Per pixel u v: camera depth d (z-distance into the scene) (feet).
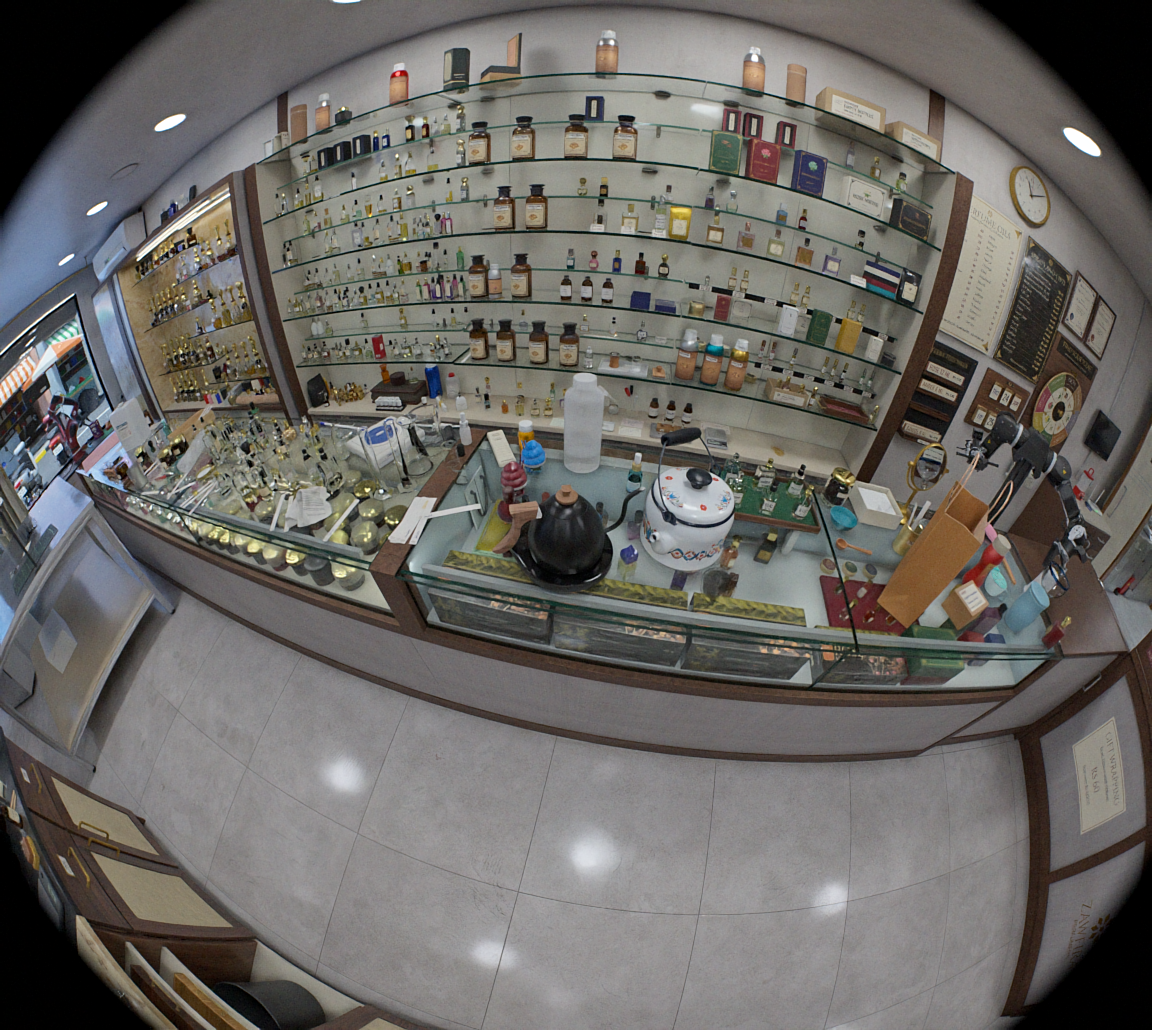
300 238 4.871
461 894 2.971
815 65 2.006
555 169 4.014
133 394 6.912
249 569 3.368
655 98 3.039
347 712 4.362
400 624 3.064
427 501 3.043
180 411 7.078
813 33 1.533
